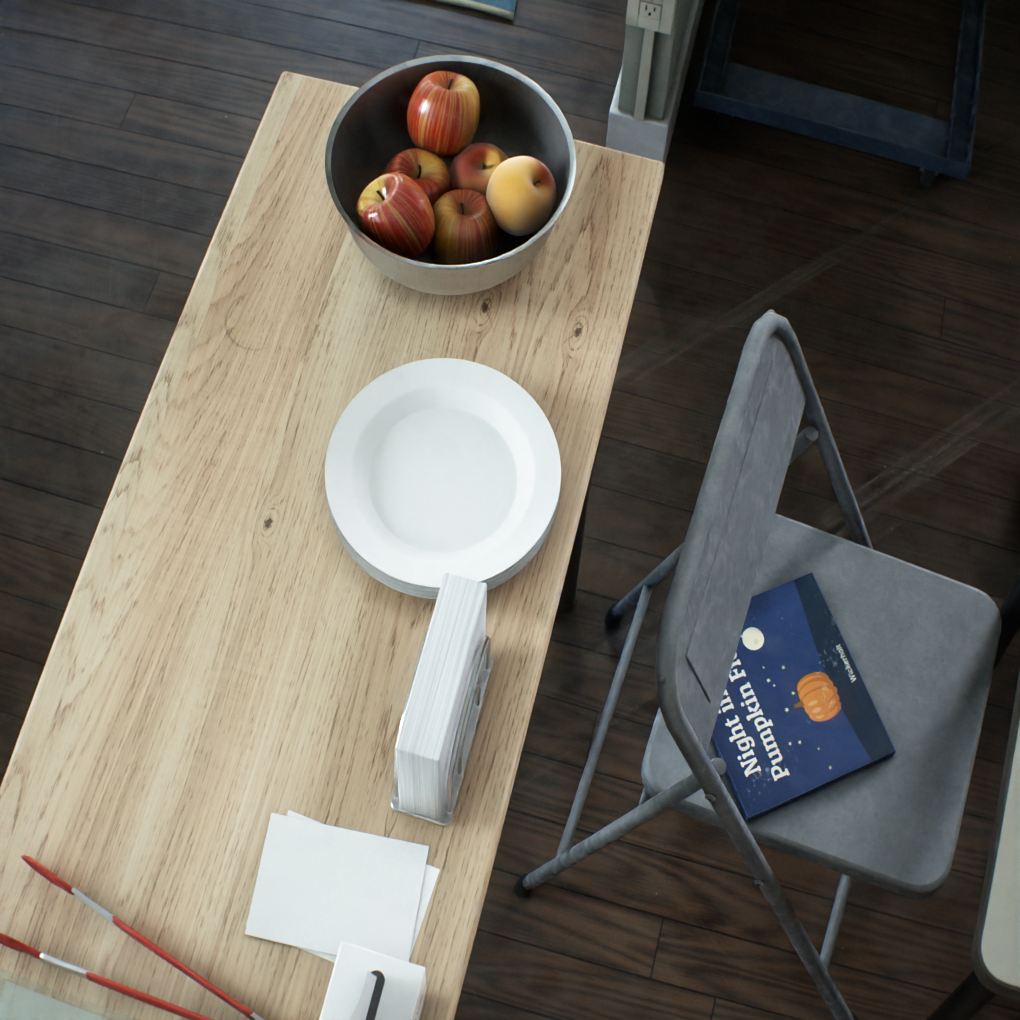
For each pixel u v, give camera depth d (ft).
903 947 7.281
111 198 9.083
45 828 4.494
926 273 9.012
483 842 4.524
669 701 5.189
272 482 5.018
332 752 4.630
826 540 6.603
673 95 8.928
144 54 9.590
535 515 4.858
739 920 7.328
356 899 4.432
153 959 4.338
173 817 4.525
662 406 8.554
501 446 5.016
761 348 5.667
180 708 4.674
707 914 7.338
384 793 4.579
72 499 8.204
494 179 5.178
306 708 4.687
